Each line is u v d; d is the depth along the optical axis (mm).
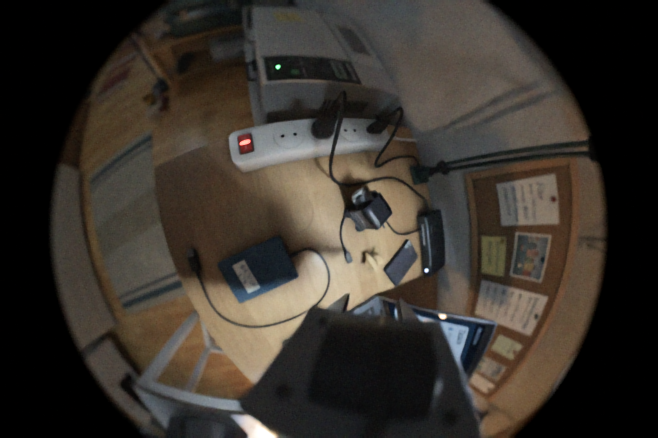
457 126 216
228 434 127
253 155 168
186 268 170
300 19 165
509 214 166
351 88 234
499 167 161
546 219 95
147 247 584
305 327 75
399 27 163
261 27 141
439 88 203
